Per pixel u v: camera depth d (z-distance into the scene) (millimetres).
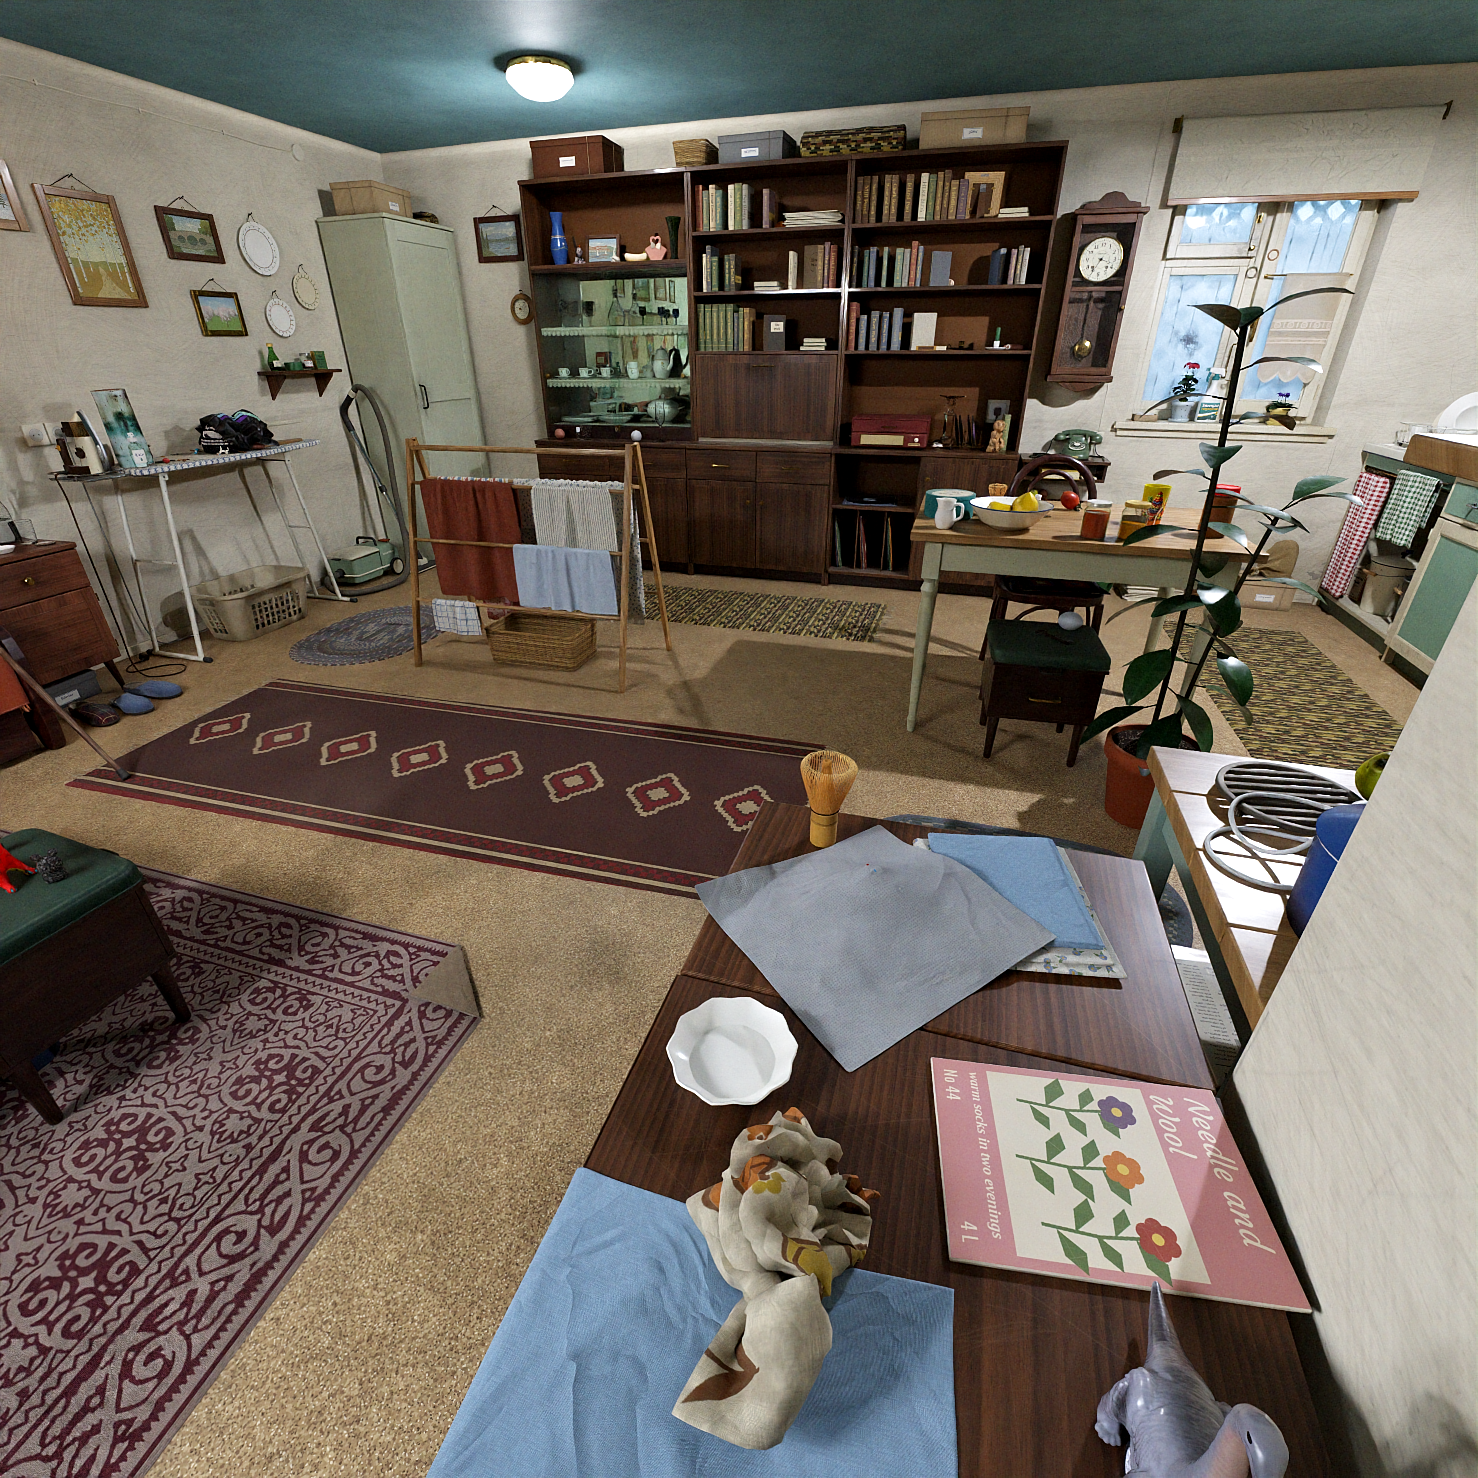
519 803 2277
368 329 4244
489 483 2953
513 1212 1195
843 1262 426
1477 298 3274
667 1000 626
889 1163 498
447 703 2926
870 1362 398
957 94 3428
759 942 686
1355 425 3625
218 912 1834
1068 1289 429
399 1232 1167
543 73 2963
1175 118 3300
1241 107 3221
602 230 4211
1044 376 3929
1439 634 2892
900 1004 619
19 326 2838
